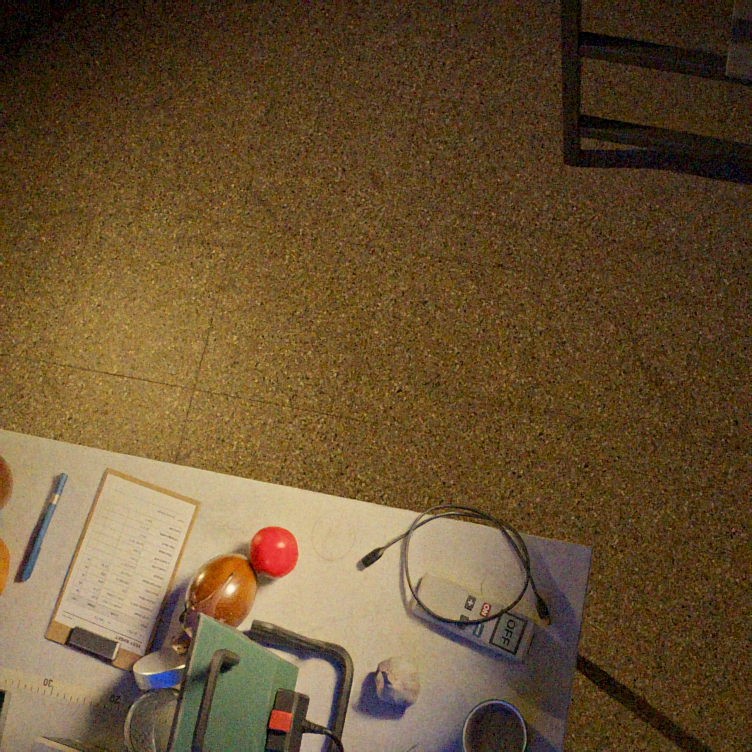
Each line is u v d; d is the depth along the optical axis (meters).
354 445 2.161
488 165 2.325
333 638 1.197
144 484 1.244
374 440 2.164
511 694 1.179
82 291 2.263
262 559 1.158
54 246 2.293
